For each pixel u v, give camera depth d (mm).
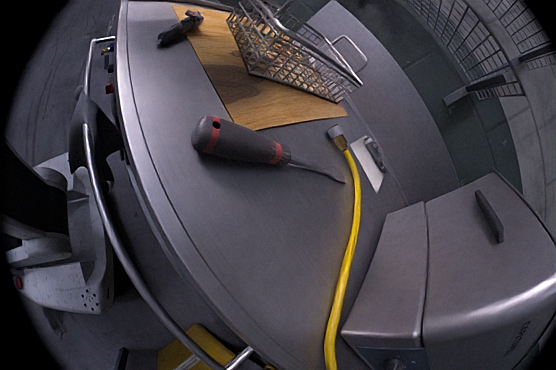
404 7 300
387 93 458
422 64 371
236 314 102
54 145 327
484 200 138
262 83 244
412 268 172
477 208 160
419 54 362
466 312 75
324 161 277
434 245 176
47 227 105
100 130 145
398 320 121
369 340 125
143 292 110
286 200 193
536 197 215
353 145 394
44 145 258
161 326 529
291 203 197
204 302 561
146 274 601
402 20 332
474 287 87
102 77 600
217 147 134
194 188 131
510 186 123
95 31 454
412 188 523
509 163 288
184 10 185
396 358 111
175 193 118
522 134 221
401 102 445
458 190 227
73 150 112
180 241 99
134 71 111
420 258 176
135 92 111
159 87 131
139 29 118
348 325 152
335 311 165
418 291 136
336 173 277
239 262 133
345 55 474
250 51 250
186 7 191
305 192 219
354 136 427
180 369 305
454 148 412
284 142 228
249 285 130
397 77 419
